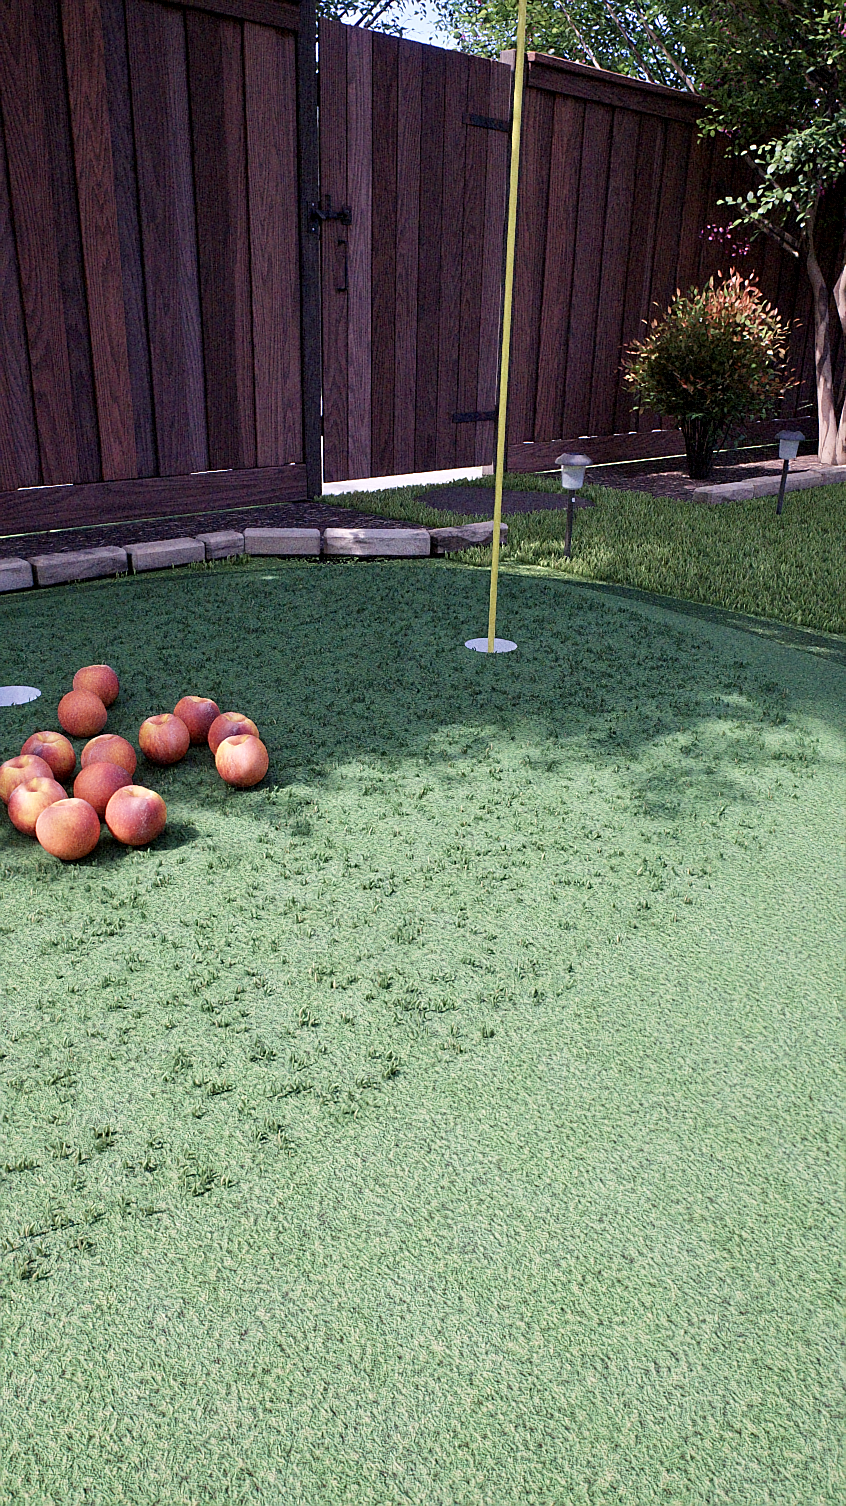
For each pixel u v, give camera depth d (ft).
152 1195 2.708
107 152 11.940
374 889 4.114
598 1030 3.422
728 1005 3.606
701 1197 2.884
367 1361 2.382
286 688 6.250
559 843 4.510
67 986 3.452
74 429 12.621
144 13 11.784
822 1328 2.581
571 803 4.881
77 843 4.166
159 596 8.134
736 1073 3.321
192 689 6.193
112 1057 3.148
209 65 12.446
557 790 5.010
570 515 11.651
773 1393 2.422
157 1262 2.539
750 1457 2.290
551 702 6.135
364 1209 2.728
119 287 12.479
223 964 3.622
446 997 3.452
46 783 4.393
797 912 4.161
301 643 7.092
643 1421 2.332
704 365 16.722
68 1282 2.476
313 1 13.091
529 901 4.061
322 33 13.302
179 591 8.290
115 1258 2.540
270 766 5.187
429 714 5.864
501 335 16.931
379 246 14.831
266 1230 2.644
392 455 16.112
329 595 8.291
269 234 13.618
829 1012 3.637
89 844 4.208
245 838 4.481
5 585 9.934
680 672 6.717
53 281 11.949
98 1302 2.437
